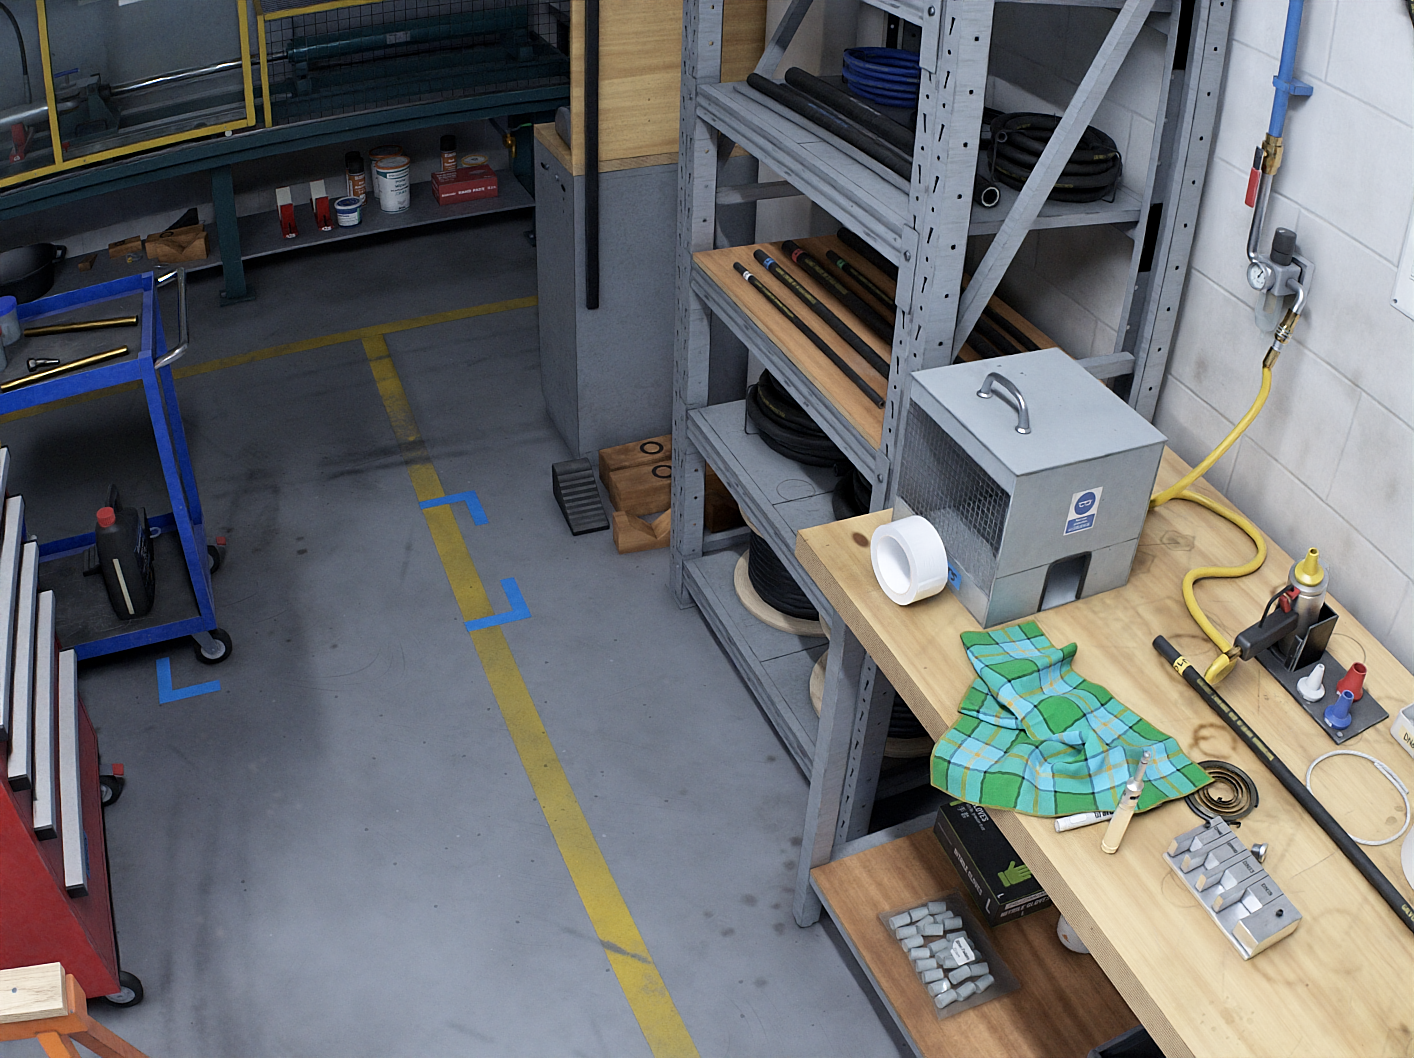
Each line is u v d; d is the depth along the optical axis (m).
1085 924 1.220
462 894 2.268
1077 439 1.494
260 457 3.436
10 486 3.287
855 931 2.005
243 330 4.074
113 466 3.383
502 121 4.924
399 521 3.210
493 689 2.726
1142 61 1.795
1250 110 1.604
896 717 2.391
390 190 4.412
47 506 3.211
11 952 1.690
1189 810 1.324
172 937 2.109
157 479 3.334
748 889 2.313
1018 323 2.239
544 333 3.477
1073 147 1.615
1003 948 1.973
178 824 2.340
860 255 2.446
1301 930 1.174
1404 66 1.297
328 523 3.192
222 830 2.341
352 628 2.865
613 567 3.089
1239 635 1.434
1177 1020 1.093
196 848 2.295
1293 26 1.410
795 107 2.062
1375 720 1.431
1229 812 1.313
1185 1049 1.070
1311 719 1.442
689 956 2.181
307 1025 1.992
